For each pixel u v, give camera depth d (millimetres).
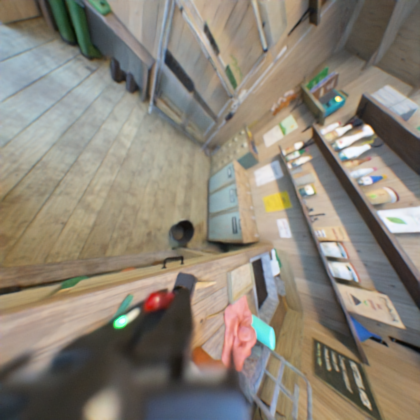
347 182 742
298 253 950
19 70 691
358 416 370
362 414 374
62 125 765
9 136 599
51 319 156
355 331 556
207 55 1009
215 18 951
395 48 757
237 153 1504
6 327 134
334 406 392
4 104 616
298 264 931
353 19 942
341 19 950
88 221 727
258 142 1660
